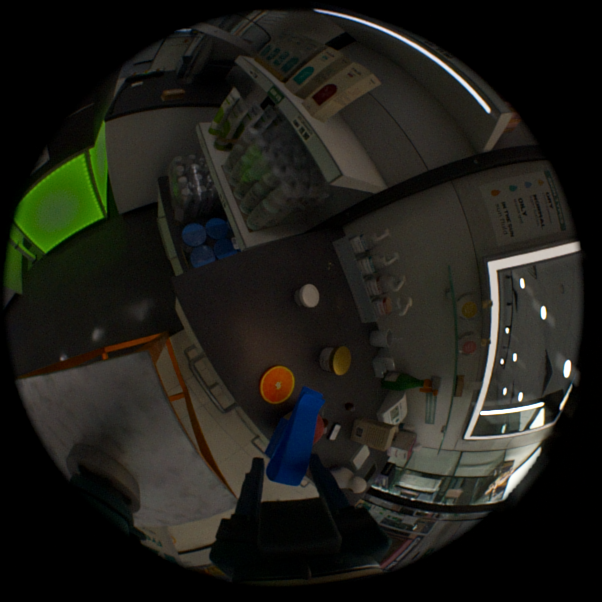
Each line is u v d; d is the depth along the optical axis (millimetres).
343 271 490
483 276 270
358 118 304
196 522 476
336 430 381
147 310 844
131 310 777
